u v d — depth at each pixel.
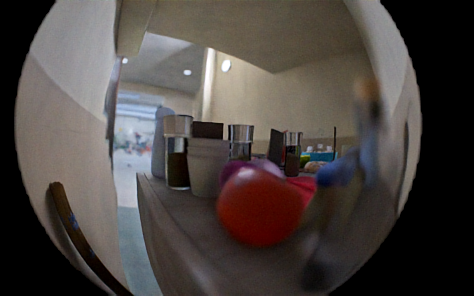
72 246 0.092
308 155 0.486
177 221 0.127
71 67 0.195
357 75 0.722
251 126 0.301
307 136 1.098
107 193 0.878
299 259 0.059
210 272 0.057
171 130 0.240
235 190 0.092
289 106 1.278
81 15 0.134
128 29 0.551
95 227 0.339
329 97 0.950
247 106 1.743
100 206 0.543
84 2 0.112
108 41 0.447
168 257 0.090
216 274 0.056
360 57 0.671
